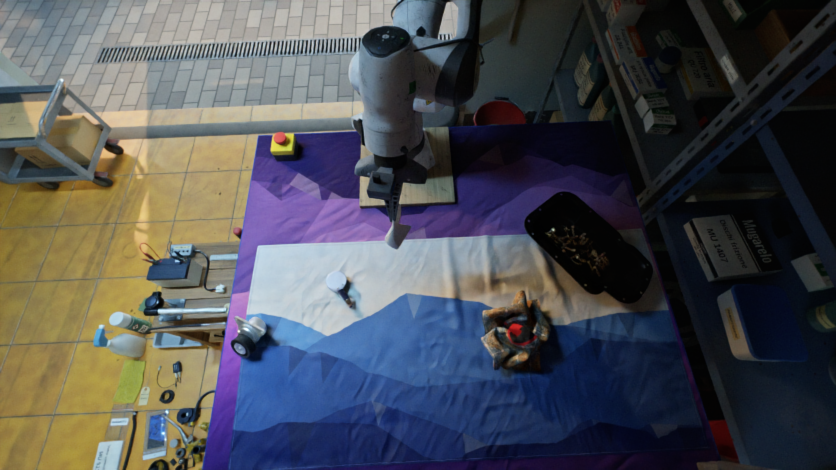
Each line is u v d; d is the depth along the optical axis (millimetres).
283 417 929
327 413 931
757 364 947
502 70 2054
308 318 1029
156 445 1700
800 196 721
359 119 619
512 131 1286
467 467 881
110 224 2179
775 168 769
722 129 894
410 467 882
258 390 955
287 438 910
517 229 1133
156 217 2194
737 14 887
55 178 2091
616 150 1247
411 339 1003
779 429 887
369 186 639
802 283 1032
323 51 2745
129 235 2148
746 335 903
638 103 1278
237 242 1635
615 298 965
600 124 1293
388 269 1085
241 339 952
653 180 1174
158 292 1420
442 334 1007
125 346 1759
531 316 1017
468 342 997
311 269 1088
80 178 2101
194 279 1525
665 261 1443
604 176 1206
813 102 832
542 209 1072
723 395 928
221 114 2510
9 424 1752
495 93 2201
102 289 2018
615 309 1028
